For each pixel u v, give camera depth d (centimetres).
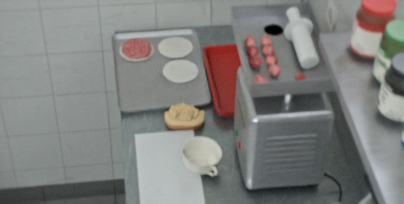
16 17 271.3
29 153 316.1
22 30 275.3
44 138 311.5
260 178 216.8
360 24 160.0
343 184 225.5
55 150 316.7
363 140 146.8
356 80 159.7
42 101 298.4
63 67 288.5
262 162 212.5
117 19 277.0
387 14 157.1
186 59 266.6
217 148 227.3
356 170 225.7
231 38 276.2
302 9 225.1
